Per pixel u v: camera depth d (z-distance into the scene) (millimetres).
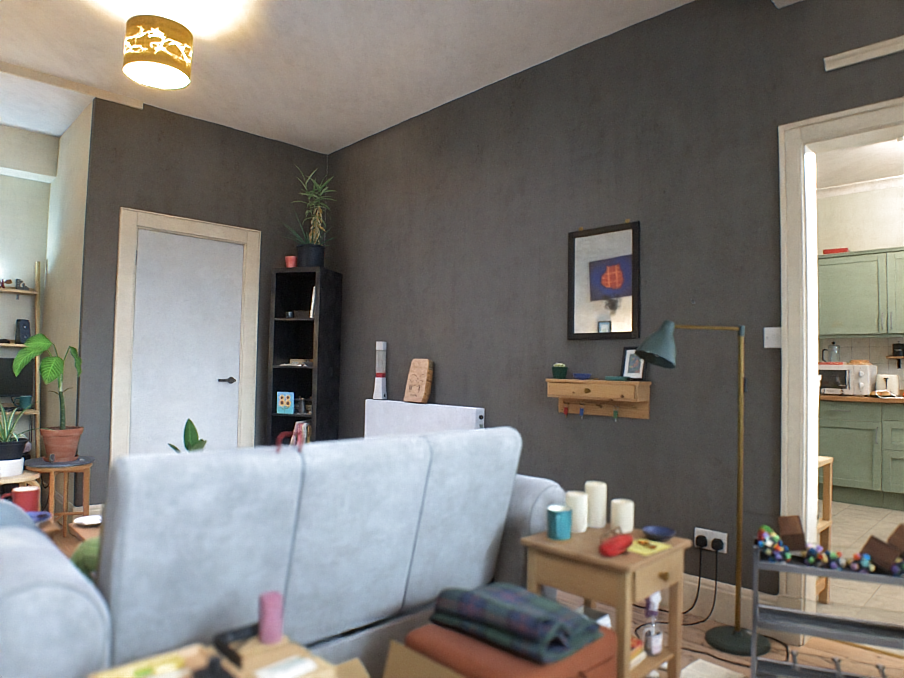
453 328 3937
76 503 3761
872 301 5170
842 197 5640
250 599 1517
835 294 5382
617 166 3124
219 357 4443
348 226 4841
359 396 4636
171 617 1381
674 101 2910
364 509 1711
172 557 1351
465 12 2998
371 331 4563
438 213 4087
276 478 1492
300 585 1618
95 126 3869
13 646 1077
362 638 1817
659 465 2892
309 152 4992
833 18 2415
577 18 3039
